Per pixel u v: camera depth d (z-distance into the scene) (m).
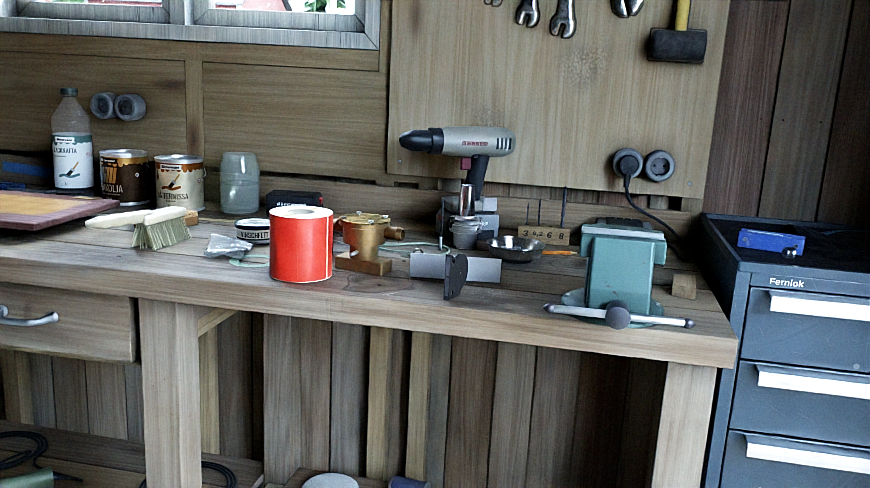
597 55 1.554
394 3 1.615
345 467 1.965
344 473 1.970
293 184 1.745
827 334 1.168
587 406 1.793
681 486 1.122
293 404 1.812
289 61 1.705
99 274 1.206
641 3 1.516
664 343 1.045
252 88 1.737
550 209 1.636
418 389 1.819
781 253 1.284
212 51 1.737
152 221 1.318
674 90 1.539
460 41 1.604
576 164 1.612
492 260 1.227
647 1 1.512
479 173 1.523
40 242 1.336
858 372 1.178
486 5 1.577
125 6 1.814
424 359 1.799
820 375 1.165
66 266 1.216
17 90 1.862
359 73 1.678
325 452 1.964
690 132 1.551
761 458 1.197
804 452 1.181
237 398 1.985
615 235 0.994
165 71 1.771
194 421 1.330
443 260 1.233
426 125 1.659
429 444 1.900
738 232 1.446
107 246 1.337
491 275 1.233
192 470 1.340
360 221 1.221
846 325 1.159
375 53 1.661
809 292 1.162
